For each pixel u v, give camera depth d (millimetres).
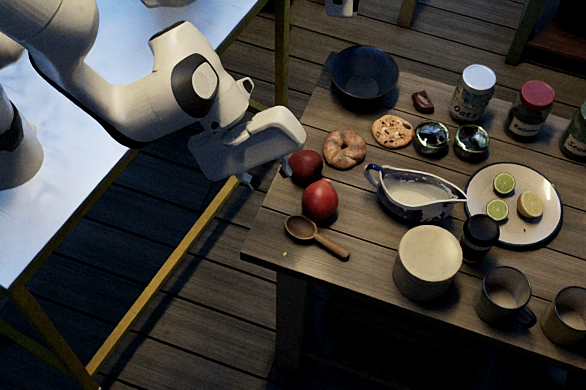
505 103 1600
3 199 1416
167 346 2126
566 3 2555
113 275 2235
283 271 1404
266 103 2585
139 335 2141
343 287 1370
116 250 2278
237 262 2269
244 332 2155
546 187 1479
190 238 2078
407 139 1527
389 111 1580
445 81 2660
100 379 2072
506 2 2872
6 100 1309
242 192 2397
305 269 1384
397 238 1424
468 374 1852
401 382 1837
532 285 1381
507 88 2652
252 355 2120
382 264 1394
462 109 1521
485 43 2759
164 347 2125
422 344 1802
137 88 1098
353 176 1493
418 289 1312
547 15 2663
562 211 1446
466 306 1356
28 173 1431
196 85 1080
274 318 2180
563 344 1314
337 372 2102
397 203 1392
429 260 1291
